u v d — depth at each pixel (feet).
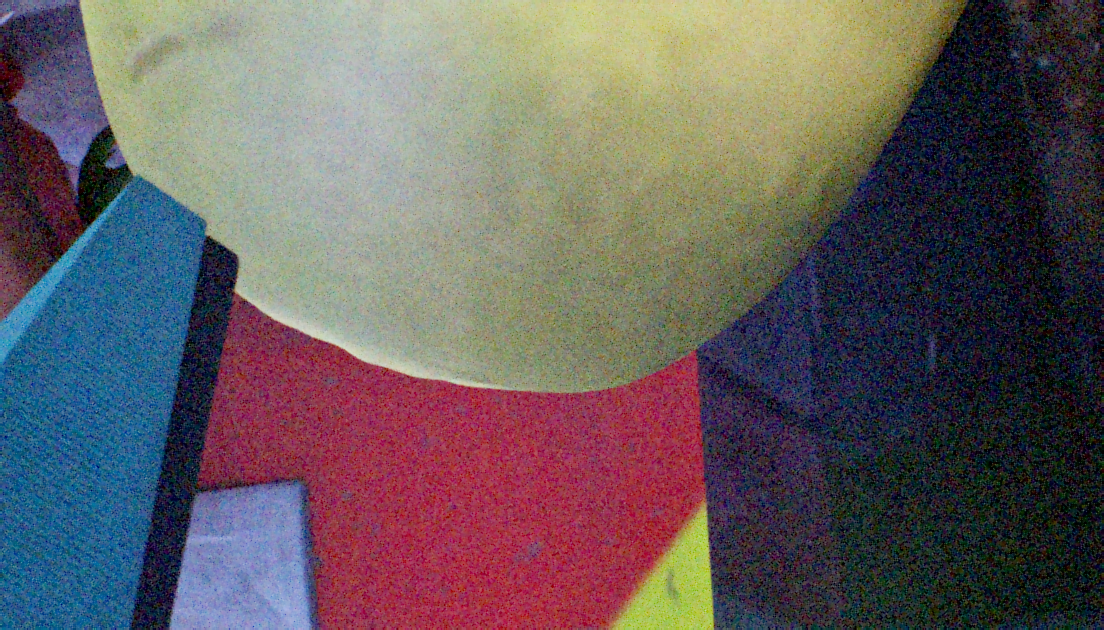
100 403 0.225
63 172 0.815
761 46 0.427
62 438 0.216
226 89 0.436
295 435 1.030
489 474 1.013
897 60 0.457
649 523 0.997
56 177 0.808
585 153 0.426
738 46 0.424
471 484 1.012
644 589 0.987
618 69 0.419
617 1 0.413
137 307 0.241
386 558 1.004
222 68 0.434
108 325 0.235
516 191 0.429
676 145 0.431
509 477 1.012
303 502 1.015
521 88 0.418
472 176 0.426
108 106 0.478
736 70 0.427
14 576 0.198
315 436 1.029
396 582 1.000
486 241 0.435
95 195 0.830
